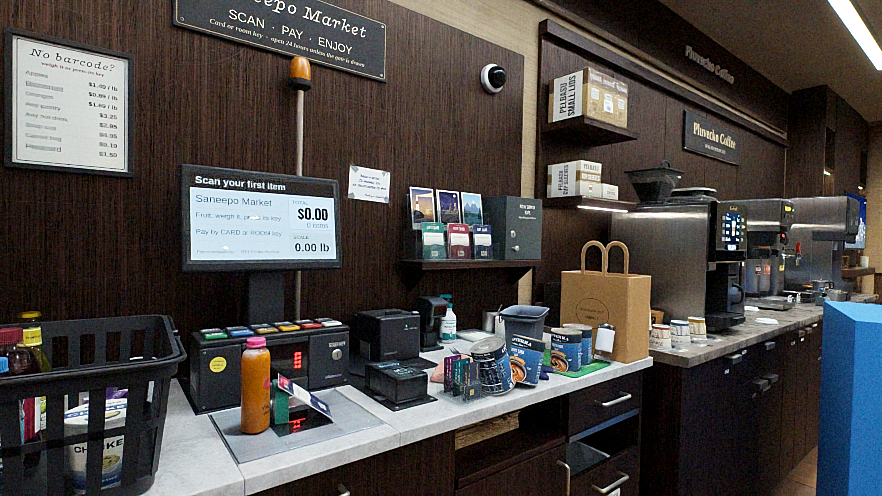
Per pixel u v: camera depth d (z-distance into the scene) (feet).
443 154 5.398
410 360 4.385
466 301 5.702
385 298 4.956
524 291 6.451
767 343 6.327
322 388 3.520
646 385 5.151
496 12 5.934
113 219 3.430
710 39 9.912
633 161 8.058
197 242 3.243
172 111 3.648
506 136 6.058
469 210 5.549
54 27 3.186
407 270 5.126
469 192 5.676
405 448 2.937
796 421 7.619
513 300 6.246
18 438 1.752
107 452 2.038
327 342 3.536
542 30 6.395
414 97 5.112
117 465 2.080
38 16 3.132
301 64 4.050
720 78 10.312
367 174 4.764
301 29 4.255
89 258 3.347
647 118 8.318
